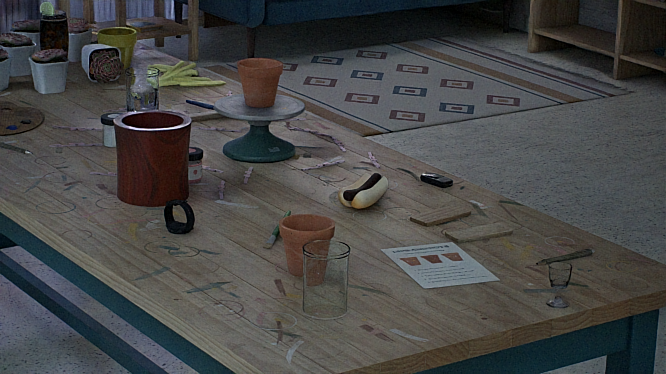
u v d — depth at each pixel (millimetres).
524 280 3015
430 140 6612
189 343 2926
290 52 7992
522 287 2981
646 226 5680
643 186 6110
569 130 6807
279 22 7648
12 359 4485
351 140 3848
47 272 5112
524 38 8424
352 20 8724
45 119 3948
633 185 6119
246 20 7556
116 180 3513
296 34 8370
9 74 4209
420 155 6411
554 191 6024
